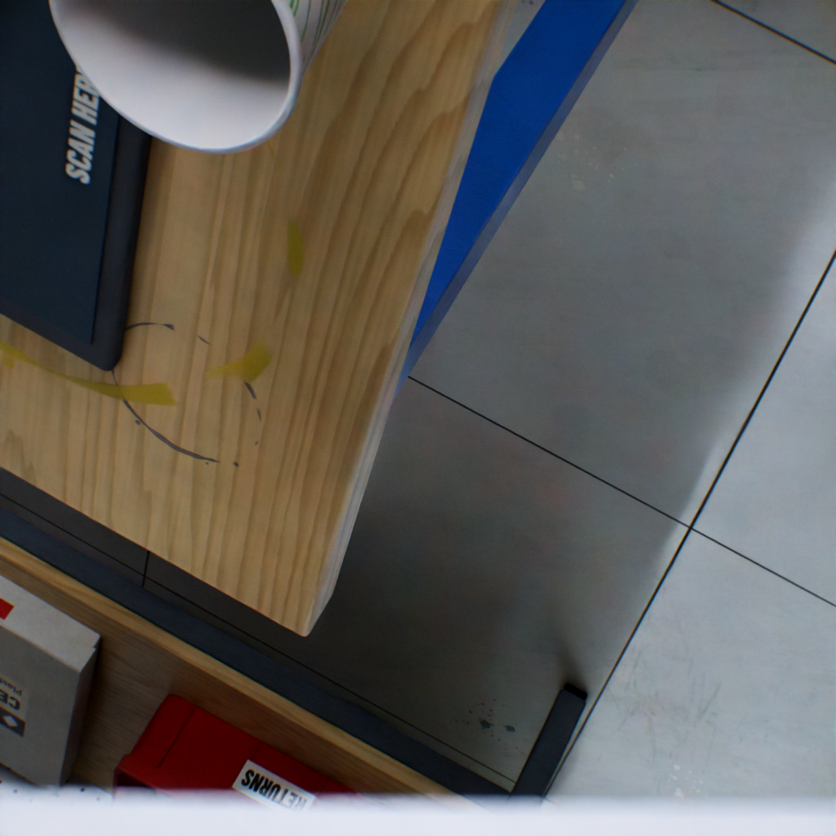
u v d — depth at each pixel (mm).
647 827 54
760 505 1988
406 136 666
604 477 2064
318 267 728
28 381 860
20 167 744
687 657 2202
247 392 796
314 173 697
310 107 676
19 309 807
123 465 870
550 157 1806
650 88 1703
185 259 759
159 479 865
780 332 1823
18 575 2281
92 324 789
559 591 2224
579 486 2091
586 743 2399
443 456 2157
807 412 1875
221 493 851
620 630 2223
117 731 2427
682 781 2364
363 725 2240
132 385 828
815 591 2037
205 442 831
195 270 760
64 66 696
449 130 656
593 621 2233
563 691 2318
